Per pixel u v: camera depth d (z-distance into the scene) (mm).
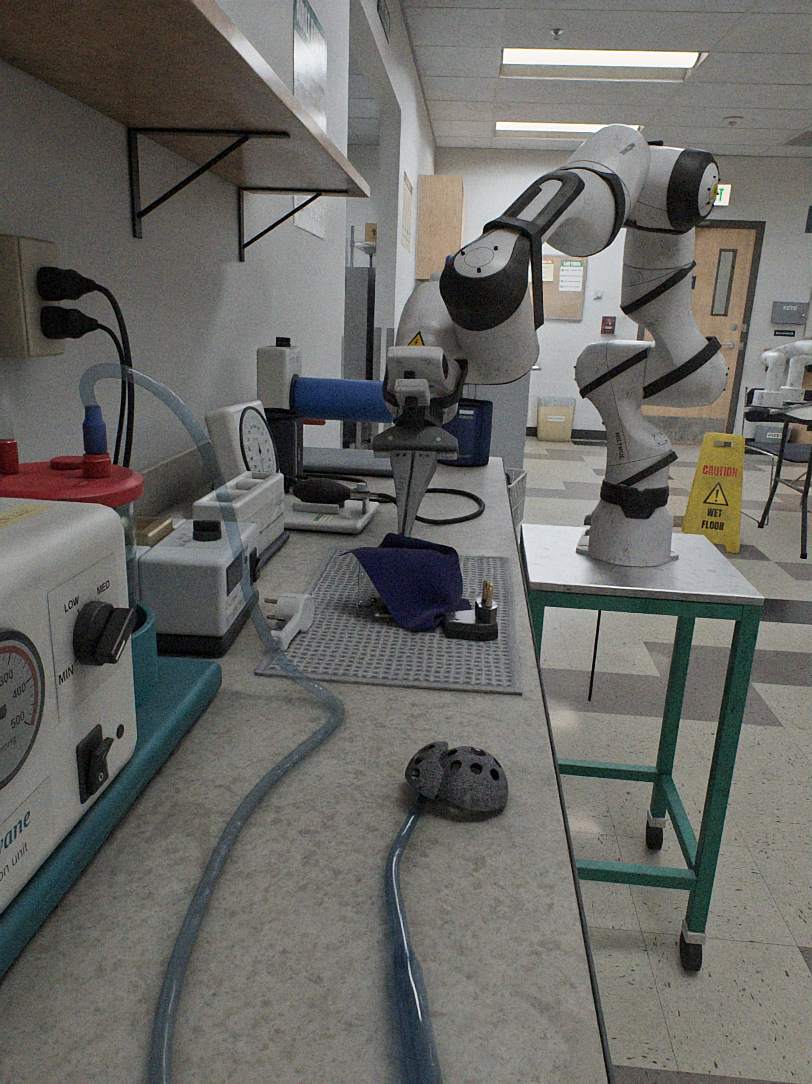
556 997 377
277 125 1022
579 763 1790
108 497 517
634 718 2426
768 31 4178
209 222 1423
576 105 5782
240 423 1142
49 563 381
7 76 804
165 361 1261
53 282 805
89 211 988
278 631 733
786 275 7490
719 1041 1343
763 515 4739
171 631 716
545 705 663
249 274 1690
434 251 5869
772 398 4197
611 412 1373
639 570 1385
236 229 1582
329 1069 336
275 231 1881
